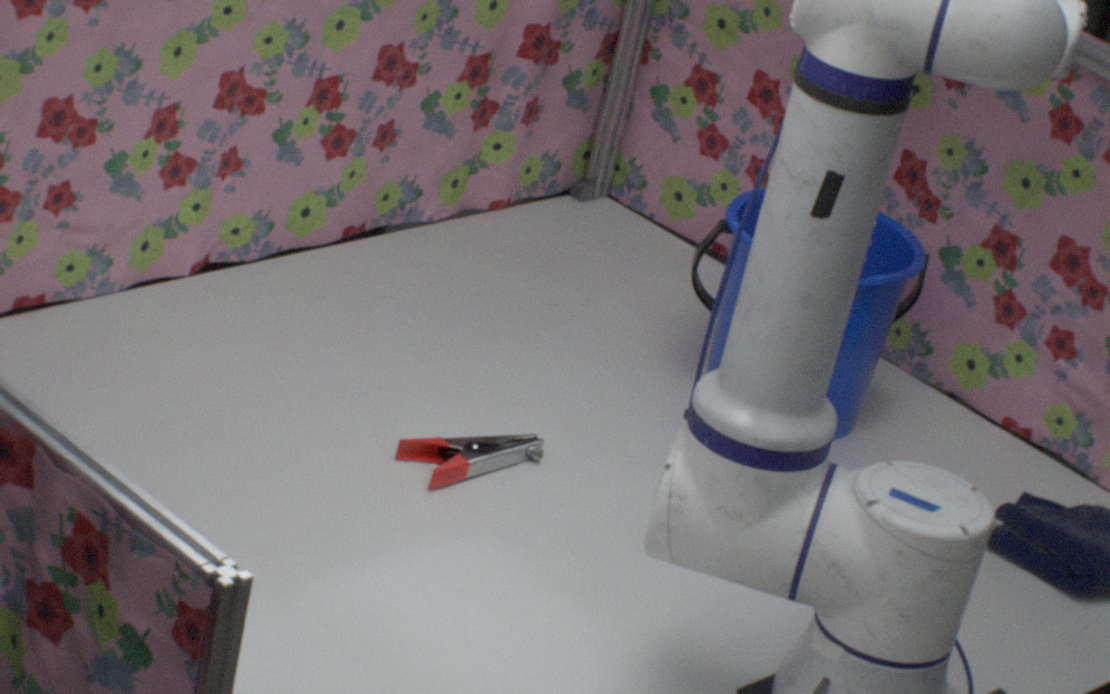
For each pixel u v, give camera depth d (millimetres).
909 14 2728
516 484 3501
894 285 3681
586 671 3150
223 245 3880
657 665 3191
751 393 2941
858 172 2819
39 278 3646
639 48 4252
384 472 3459
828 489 2992
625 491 3542
